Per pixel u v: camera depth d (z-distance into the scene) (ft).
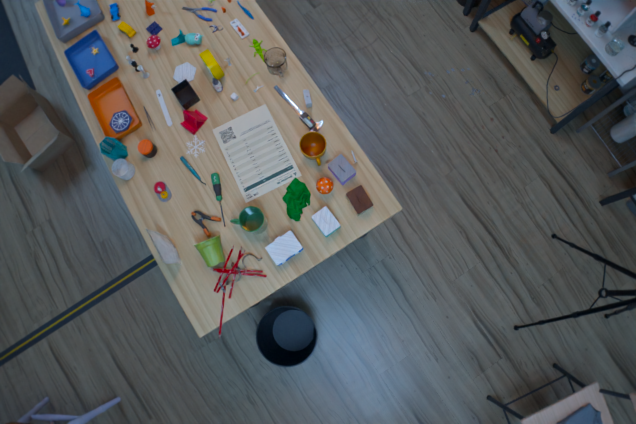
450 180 8.115
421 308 7.624
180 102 5.194
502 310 7.595
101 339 7.510
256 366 7.423
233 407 7.265
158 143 5.207
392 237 7.898
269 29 5.526
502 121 8.361
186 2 5.639
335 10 8.907
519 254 7.808
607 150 8.228
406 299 7.661
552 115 7.947
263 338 6.870
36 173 8.204
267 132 5.221
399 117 8.384
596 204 7.993
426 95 8.480
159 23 5.574
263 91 5.338
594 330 7.481
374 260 7.813
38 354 7.434
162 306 7.648
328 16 8.876
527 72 8.092
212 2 5.631
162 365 7.418
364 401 7.283
